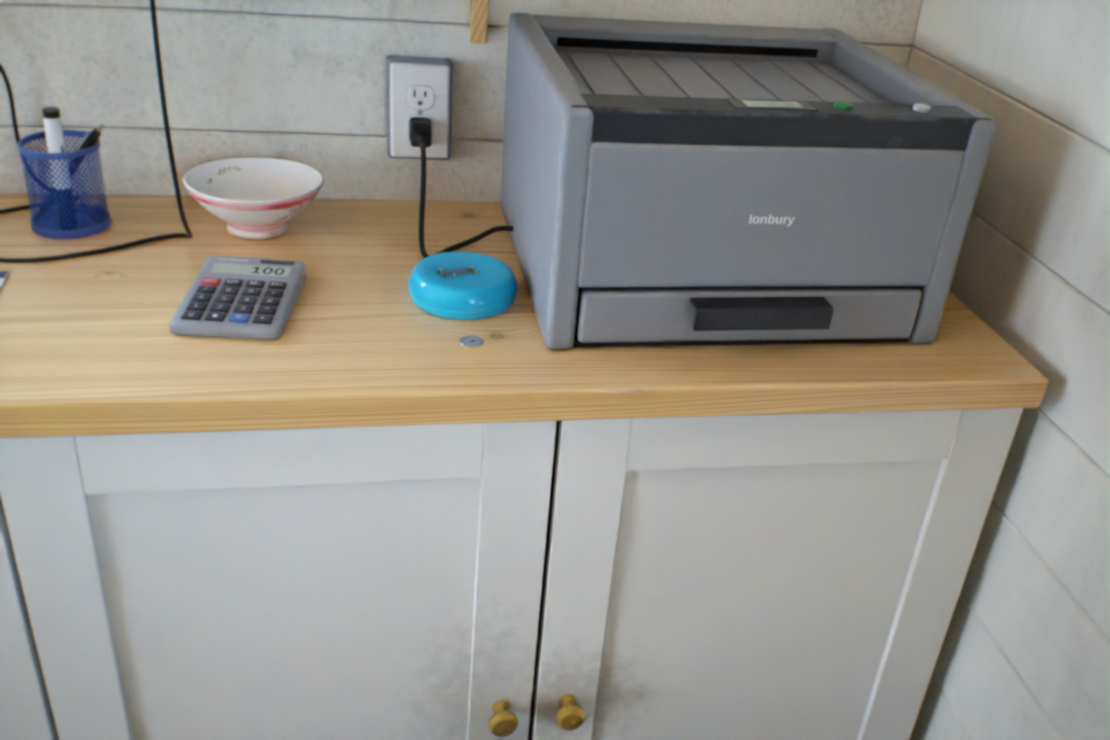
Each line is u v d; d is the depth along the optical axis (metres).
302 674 1.100
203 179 1.198
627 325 1.011
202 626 1.043
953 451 1.105
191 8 1.179
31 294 1.024
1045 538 1.111
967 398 1.046
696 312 0.990
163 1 1.170
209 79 1.221
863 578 1.187
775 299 1.022
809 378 1.013
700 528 1.104
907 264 1.039
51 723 1.069
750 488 1.090
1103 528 1.021
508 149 1.245
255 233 1.178
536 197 1.046
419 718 1.165
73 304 1.013
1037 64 1.110
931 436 1.089
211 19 1.189
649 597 1.140
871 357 1.063
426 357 0.983
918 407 1.040
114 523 0.965
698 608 1.163
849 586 1.190
